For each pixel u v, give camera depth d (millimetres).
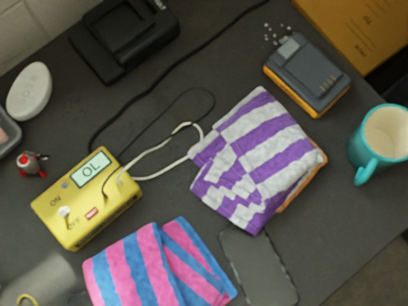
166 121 832
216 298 745
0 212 795
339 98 842
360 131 736
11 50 885
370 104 840
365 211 798
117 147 821
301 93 806
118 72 824
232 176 769
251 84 847
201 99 841
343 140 825
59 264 777
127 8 824
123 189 750
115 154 818
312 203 800
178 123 831
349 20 1299
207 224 792
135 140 824
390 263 1508
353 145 773
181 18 876
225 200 778
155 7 825
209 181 780
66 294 766
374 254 782
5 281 770
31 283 770
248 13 879
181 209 797
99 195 747
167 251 751
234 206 774
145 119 832
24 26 857
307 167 762
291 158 761
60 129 828
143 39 811
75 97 841
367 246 785
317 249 783
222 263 778
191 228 785
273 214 771
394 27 1295
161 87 846
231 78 850
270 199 742
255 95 818
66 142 822
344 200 802
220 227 791
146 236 732
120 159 816
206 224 792
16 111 799
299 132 782
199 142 812
